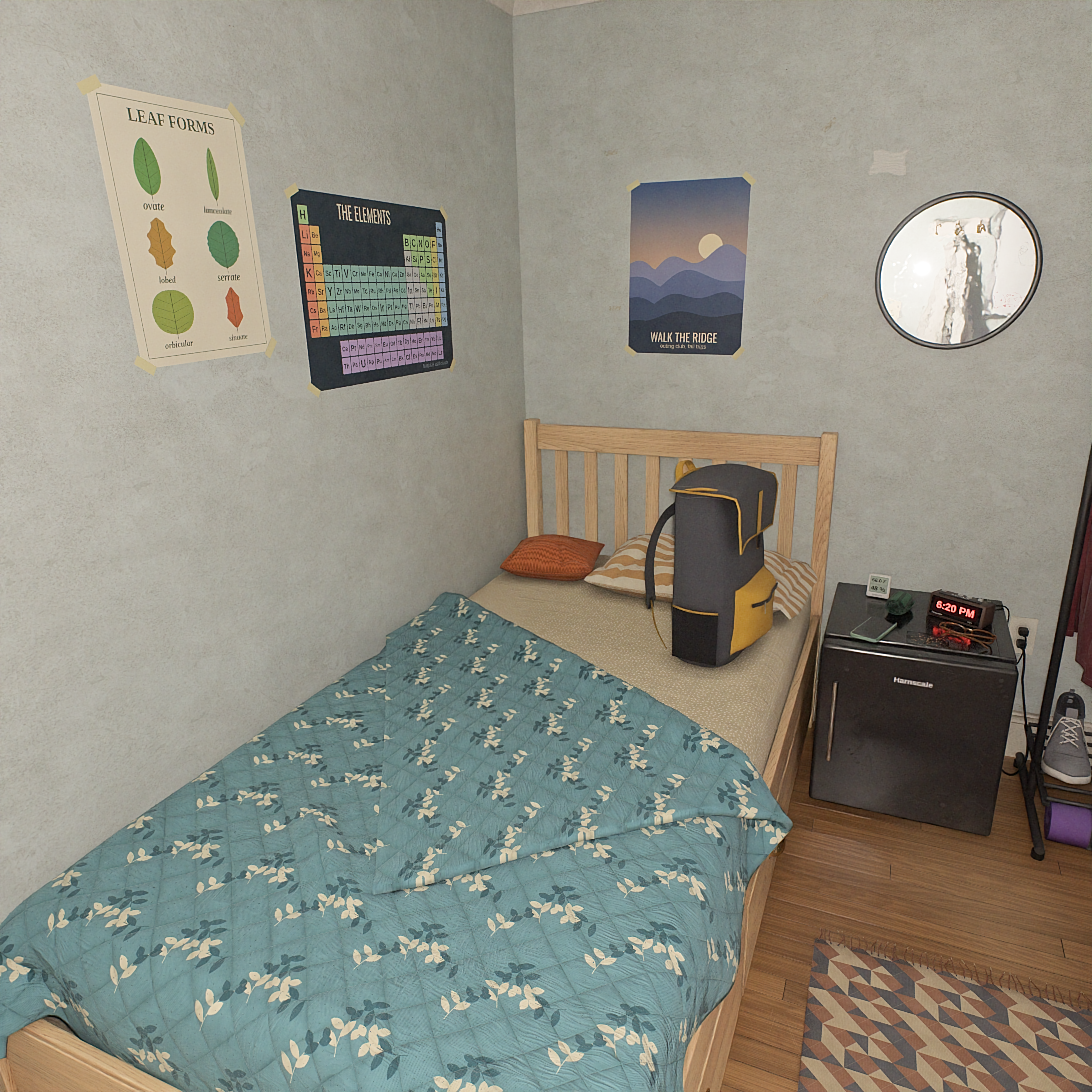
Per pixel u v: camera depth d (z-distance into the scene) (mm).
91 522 1311
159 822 1353
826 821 2173
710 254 2371
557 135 2448
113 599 1363
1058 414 2136
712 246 2362
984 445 2230
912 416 2282
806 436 2380
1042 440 2169
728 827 1329
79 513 1290
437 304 2189
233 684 1640
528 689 1739
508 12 2362
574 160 2450
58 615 1275
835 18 2073
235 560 1609
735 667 1885
